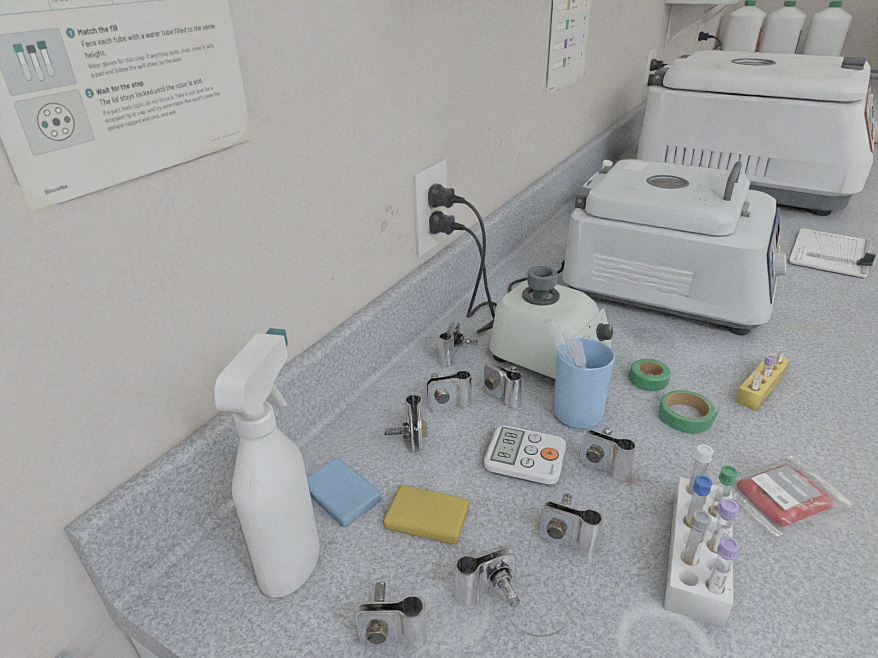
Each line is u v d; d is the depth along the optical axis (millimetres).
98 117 456
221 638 537
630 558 596
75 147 448
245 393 458
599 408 744
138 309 531
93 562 532
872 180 1493
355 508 641
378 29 710
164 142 508
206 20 513
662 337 927
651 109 1376
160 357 564
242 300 634
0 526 475
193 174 544
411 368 875
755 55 1464
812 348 892
